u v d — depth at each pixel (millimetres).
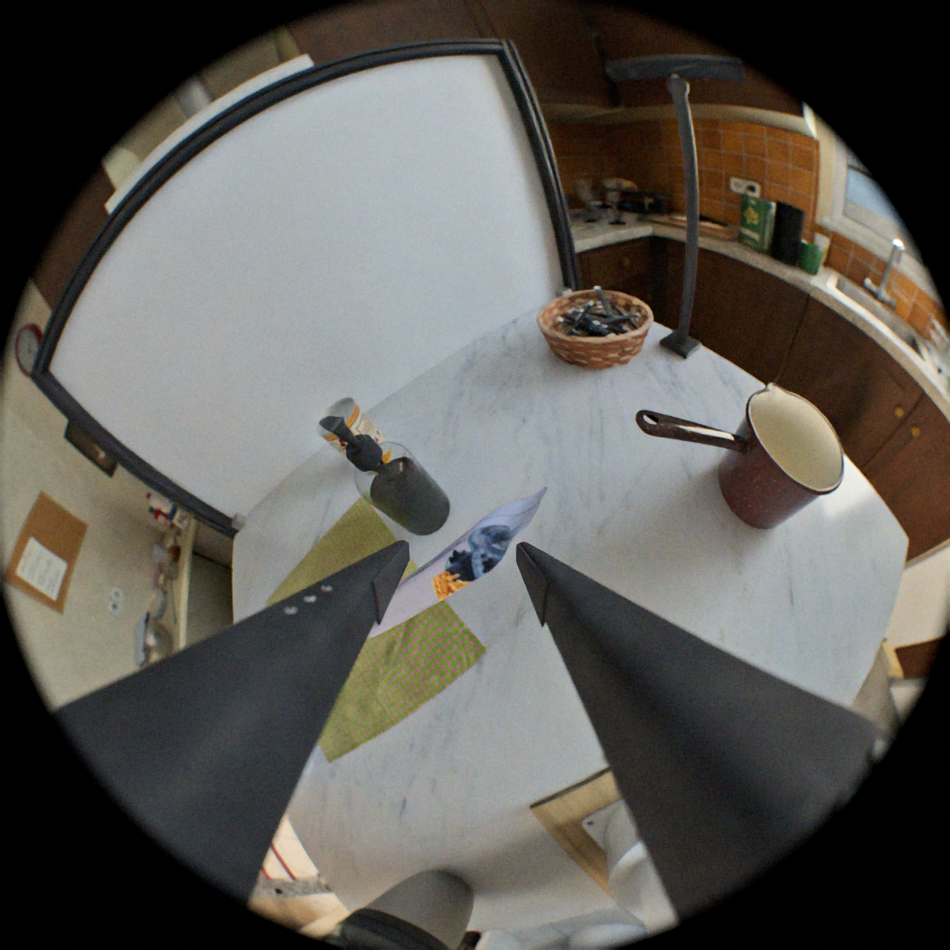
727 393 297
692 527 236
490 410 418
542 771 155
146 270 122
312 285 321
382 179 247
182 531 820
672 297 794
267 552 418
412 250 361
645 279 805
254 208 181
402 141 206
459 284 446
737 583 187
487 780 160
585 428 347
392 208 292
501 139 247
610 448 319
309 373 417
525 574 99
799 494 129
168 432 295
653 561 236
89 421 144
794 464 185
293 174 175
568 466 326
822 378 372
